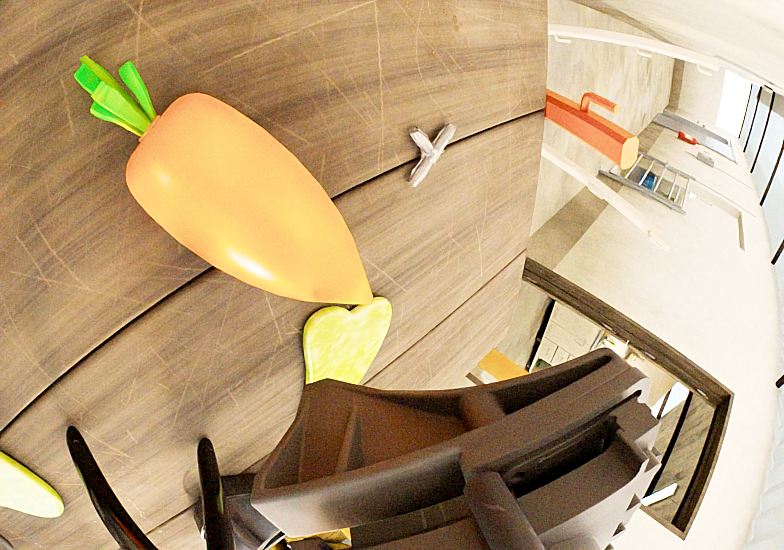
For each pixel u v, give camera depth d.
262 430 0.190
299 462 0.098
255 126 0.081
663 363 1.757
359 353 0.206
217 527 0.108
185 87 0.081
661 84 4.824
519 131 0.216
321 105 0.117
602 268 2.272
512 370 1.043
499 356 1.090
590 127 0.190
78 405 0.097
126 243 0.092
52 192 0.065
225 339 0.141
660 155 3.772
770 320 1.530
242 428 0.177
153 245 0.100
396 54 0.124
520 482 0.066
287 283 0.102
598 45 1.984
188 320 0.124
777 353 1.315
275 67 0.097
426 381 0.317
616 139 0.171
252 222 0.081
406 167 0.165
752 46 0.492
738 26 0.373
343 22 0.101
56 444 0.092
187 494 0.169
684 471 2.697
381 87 0.129
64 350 0.086
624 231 2.556
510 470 0.063
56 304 0.079
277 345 0.166
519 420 0.066
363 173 0.149
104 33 0.052
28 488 0.075
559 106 0.212
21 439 0.075
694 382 1.561
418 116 0.151
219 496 0.125
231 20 0.077
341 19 0.100
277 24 0.087
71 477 0.101
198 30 0.072
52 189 0.064
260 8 0.080
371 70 0.122
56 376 0.086
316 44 0.101
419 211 0.188
